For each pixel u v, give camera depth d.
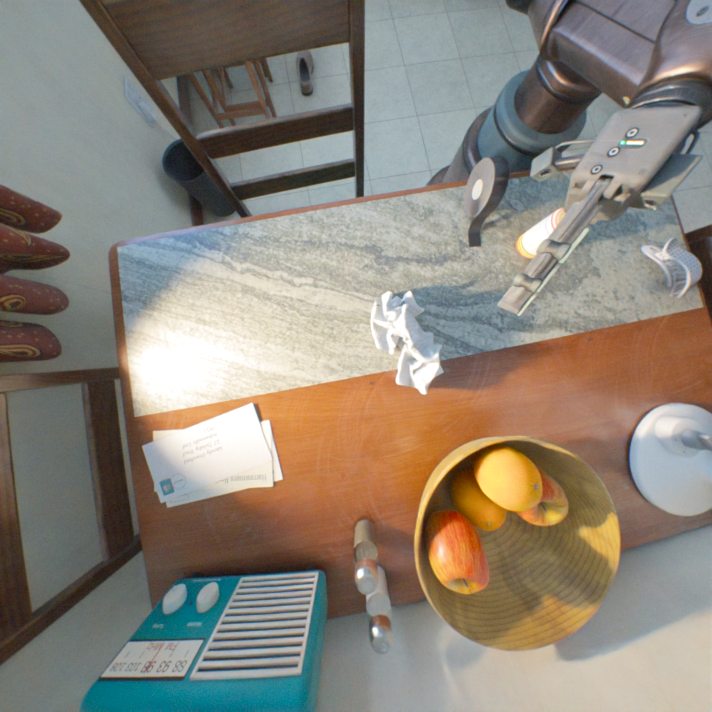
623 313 0.358
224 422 0.338
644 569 0.312
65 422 0.482
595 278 0.362
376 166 1.184
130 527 0.384
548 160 0.237
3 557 0.249
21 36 0.505
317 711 0.240
